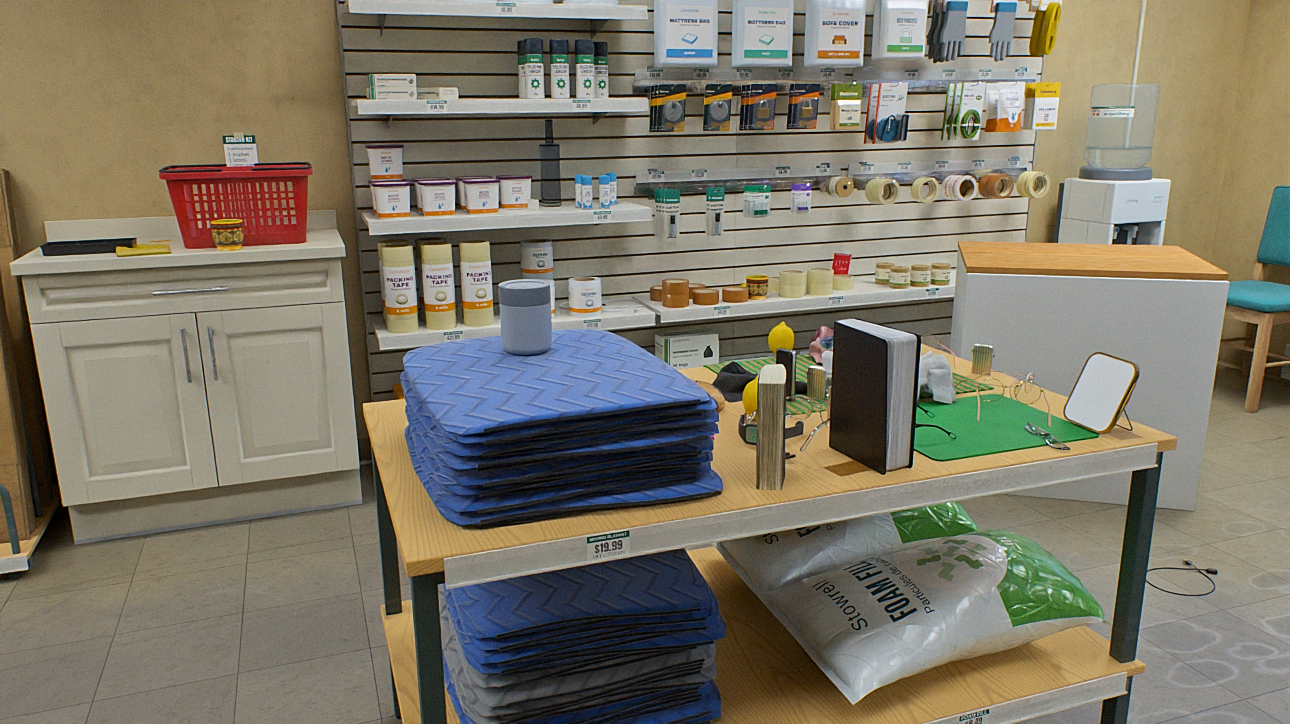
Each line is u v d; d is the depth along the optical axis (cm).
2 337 278.8
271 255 290.1
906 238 422.2
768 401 146.6
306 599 264.2
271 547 295.7
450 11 308.3
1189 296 299.1
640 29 359.3
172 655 238.1
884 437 154.0
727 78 374.9
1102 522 307.5
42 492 307.2
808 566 202.8
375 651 238.5
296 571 280.2
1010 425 178.3
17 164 304.2
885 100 382.4
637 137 370.3
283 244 300.9
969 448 166.7
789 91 370.9
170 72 312.3
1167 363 305.7
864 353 155.7
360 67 329.4
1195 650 236.0
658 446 142.1
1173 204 472.1
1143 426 178.3
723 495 148.6
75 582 275.5
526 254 349.0
